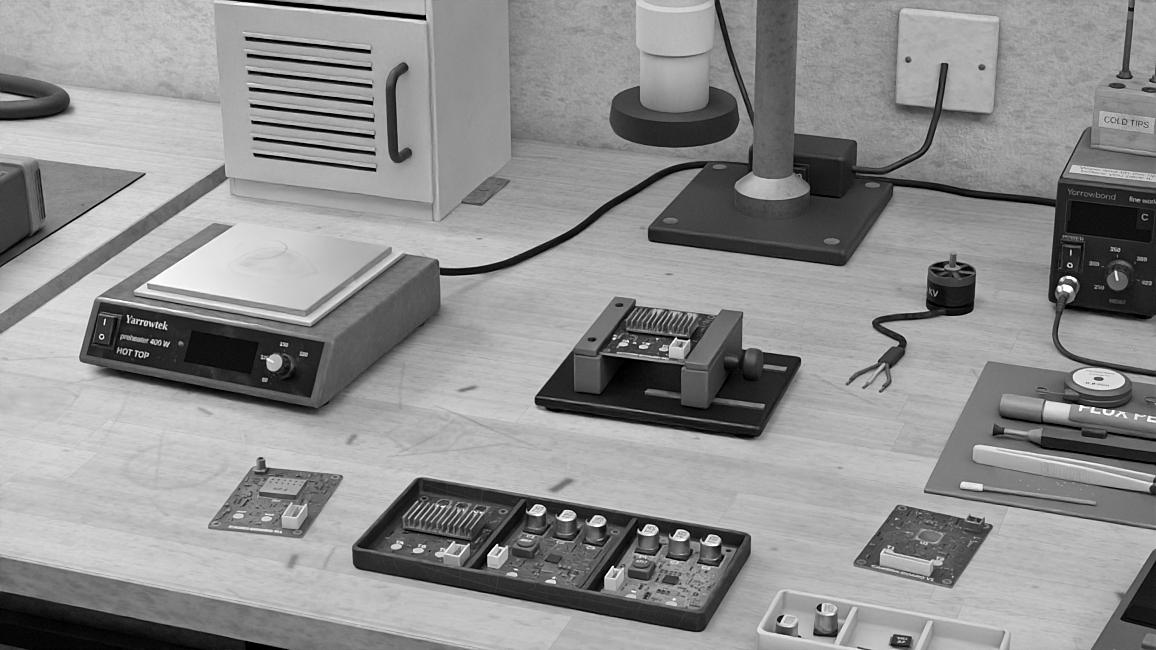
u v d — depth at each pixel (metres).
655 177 1.904
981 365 1.572
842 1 1.861
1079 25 1.800
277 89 1.818
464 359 1.587
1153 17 1.777
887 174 1.906
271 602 1.289
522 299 1.682
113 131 2.035
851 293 1.688
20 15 2.152
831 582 1.305
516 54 1.984
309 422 1.498
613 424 1.492
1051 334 1.618
